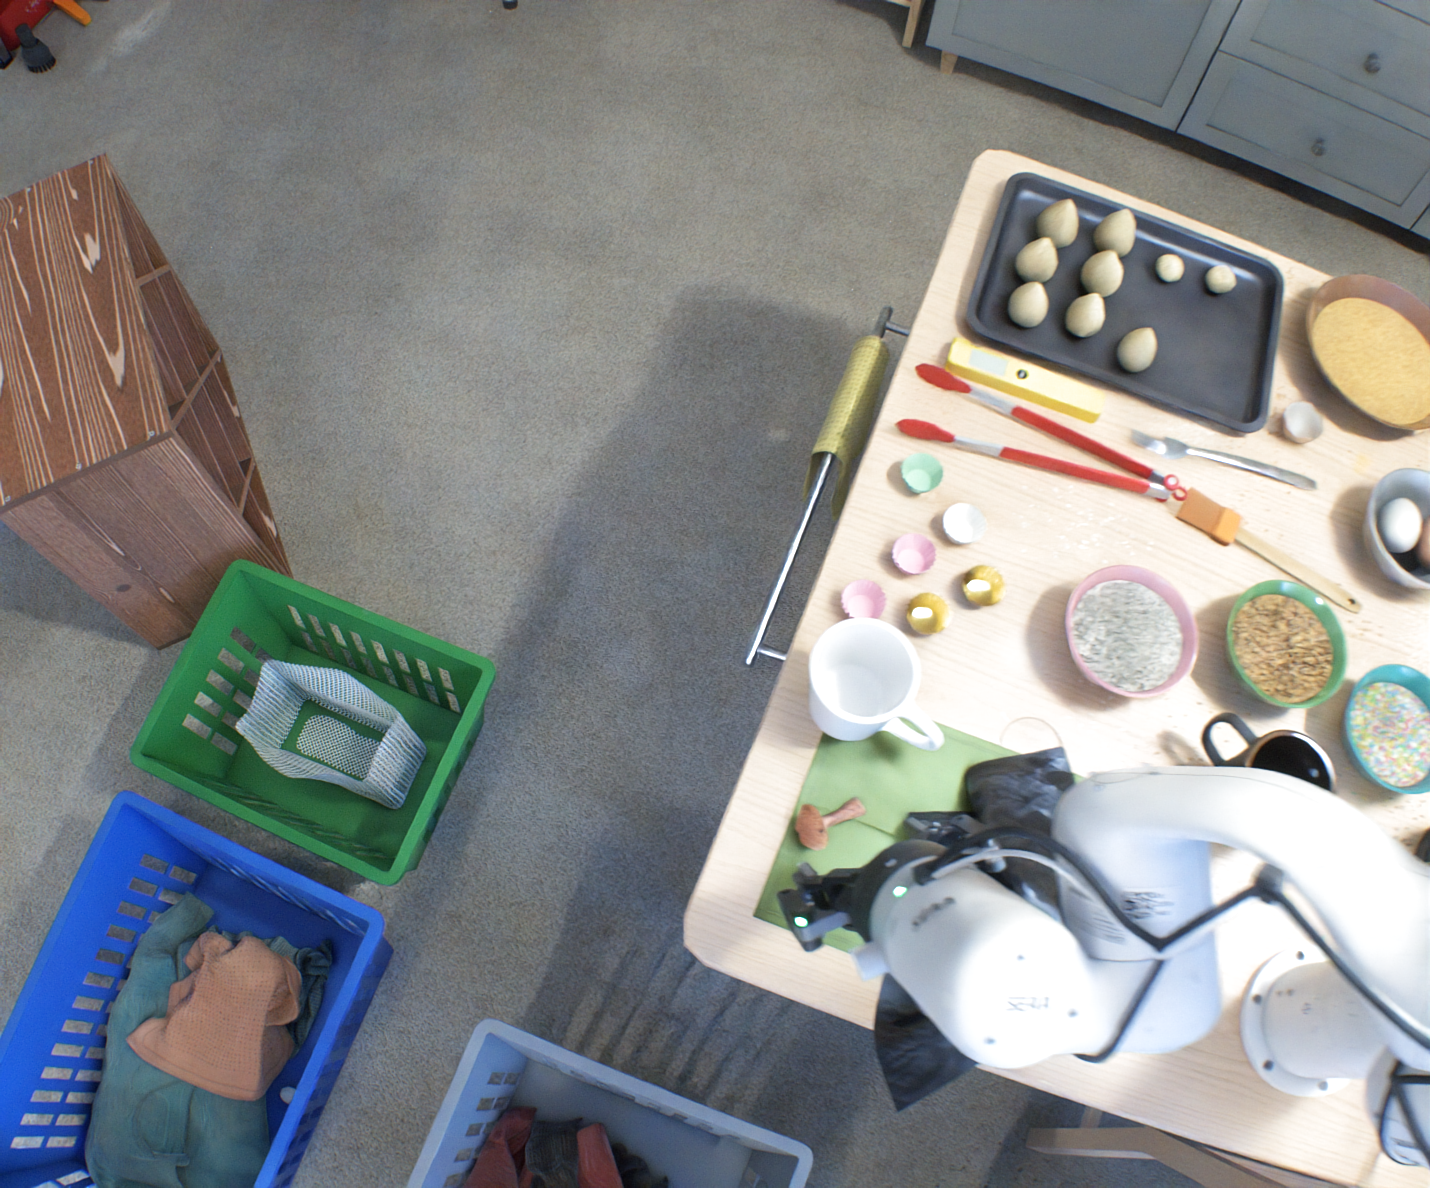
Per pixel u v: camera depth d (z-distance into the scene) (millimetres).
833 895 704
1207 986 495
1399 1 1580
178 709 1496
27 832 1608
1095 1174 1467
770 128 2138
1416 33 1615
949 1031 490
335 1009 1282
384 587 1770
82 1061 1404
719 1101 1503
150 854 1451
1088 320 1041
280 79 2182
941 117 2164
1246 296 1102
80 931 1340
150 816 1378
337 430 1872
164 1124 1380
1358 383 1038
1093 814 501
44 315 1339
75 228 1392
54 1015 1323
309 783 1648
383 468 1847
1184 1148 1017
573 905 1598
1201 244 1109
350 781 1486
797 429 1888
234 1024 1408
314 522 1809
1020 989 481
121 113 2153
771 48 2225
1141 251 1118
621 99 2160
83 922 1342
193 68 2200
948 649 955
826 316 1973
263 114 2144
